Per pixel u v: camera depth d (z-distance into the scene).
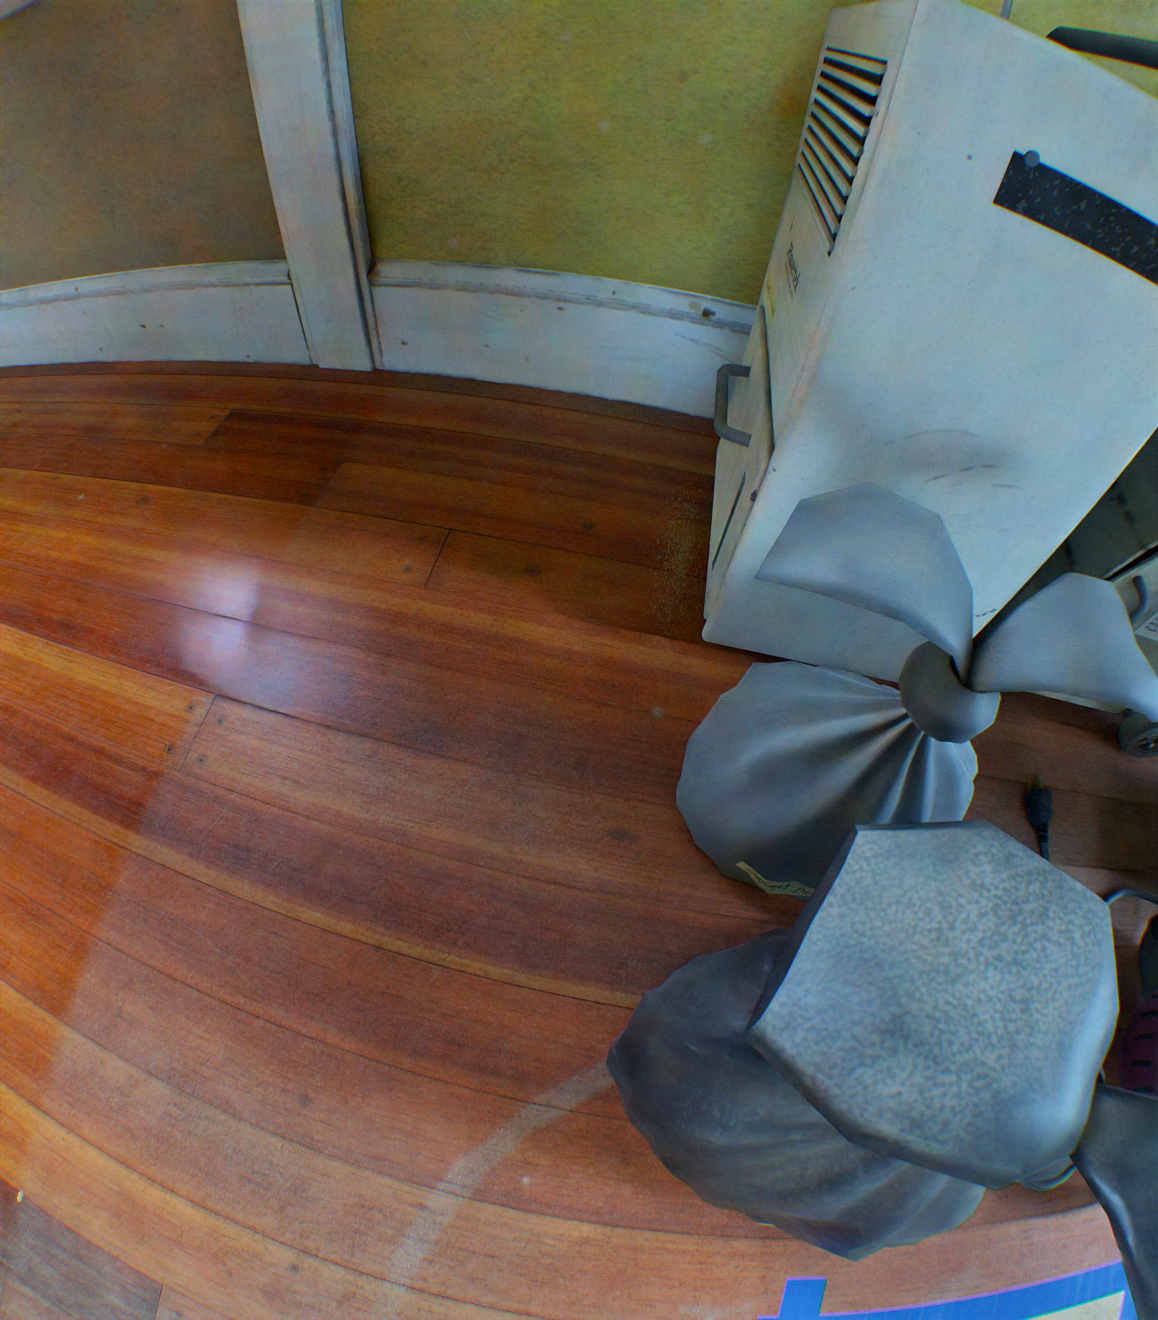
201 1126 0.344
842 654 0.546
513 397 0.840
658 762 0.548
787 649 0.559
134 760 0.511
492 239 0.687
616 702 0.580
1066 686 0.203
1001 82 0.160
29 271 0.760
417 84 0.518
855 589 0.210
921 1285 0.284
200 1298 0.258
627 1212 0.338
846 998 0.104
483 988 0.433
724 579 0.508
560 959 0.449
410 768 0.531
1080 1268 0.261
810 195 0.348
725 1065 0.240
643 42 0.449
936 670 0.243
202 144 0.584
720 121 0.508
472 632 0.615
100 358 0.914
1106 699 0.193
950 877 0.111
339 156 0.588
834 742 0.318
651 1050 0.319
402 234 0.695
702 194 0.587
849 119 0.250
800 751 0.334
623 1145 0.369
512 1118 0.377
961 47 0.154
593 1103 0.387
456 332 0.798
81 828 0.467
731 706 0.412
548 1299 0.295
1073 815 0.524
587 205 0.628
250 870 0.468
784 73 0.445
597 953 0.453
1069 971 0.091
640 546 0.691
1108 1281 0.244
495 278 0.717
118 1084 0.348
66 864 0.445
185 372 0.882
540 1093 0.389
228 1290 0.268
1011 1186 0.324
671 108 0.507
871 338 0.294
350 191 0.628
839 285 0.276
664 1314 0.288
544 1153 0.363
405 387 0.848
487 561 0.666
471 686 0.581
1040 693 0.563
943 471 0.353
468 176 0.616
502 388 0.852
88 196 0.641
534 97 0.521
